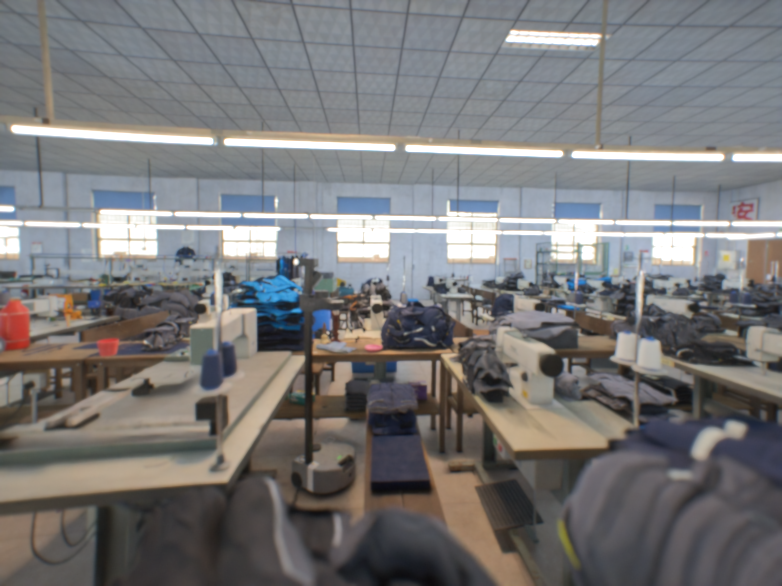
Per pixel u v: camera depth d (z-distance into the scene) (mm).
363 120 6448
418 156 8675
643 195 12625
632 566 459
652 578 448
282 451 2477
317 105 5832
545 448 1189
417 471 1461
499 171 10052
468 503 1970
